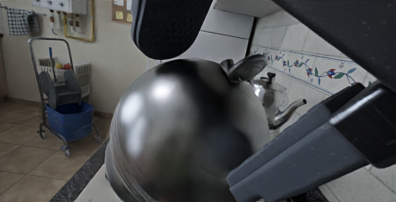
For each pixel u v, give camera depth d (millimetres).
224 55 1404
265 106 422
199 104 83
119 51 2303
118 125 93
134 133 85
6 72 2407
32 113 2370
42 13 2177
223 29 1346
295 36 754
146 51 102
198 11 100
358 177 389
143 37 94
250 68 86
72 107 2033
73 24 2210
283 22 892
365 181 373
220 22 1331
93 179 447
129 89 103
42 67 2066
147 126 82
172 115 81
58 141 1948
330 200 450
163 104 84
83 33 2224
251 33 1453
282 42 866
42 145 1850
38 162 1639
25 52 2323
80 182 441
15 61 2360
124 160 88
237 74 89
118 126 93
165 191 82
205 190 82
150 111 84
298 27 742
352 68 451
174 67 98
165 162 79
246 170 56
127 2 2113
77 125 1787
